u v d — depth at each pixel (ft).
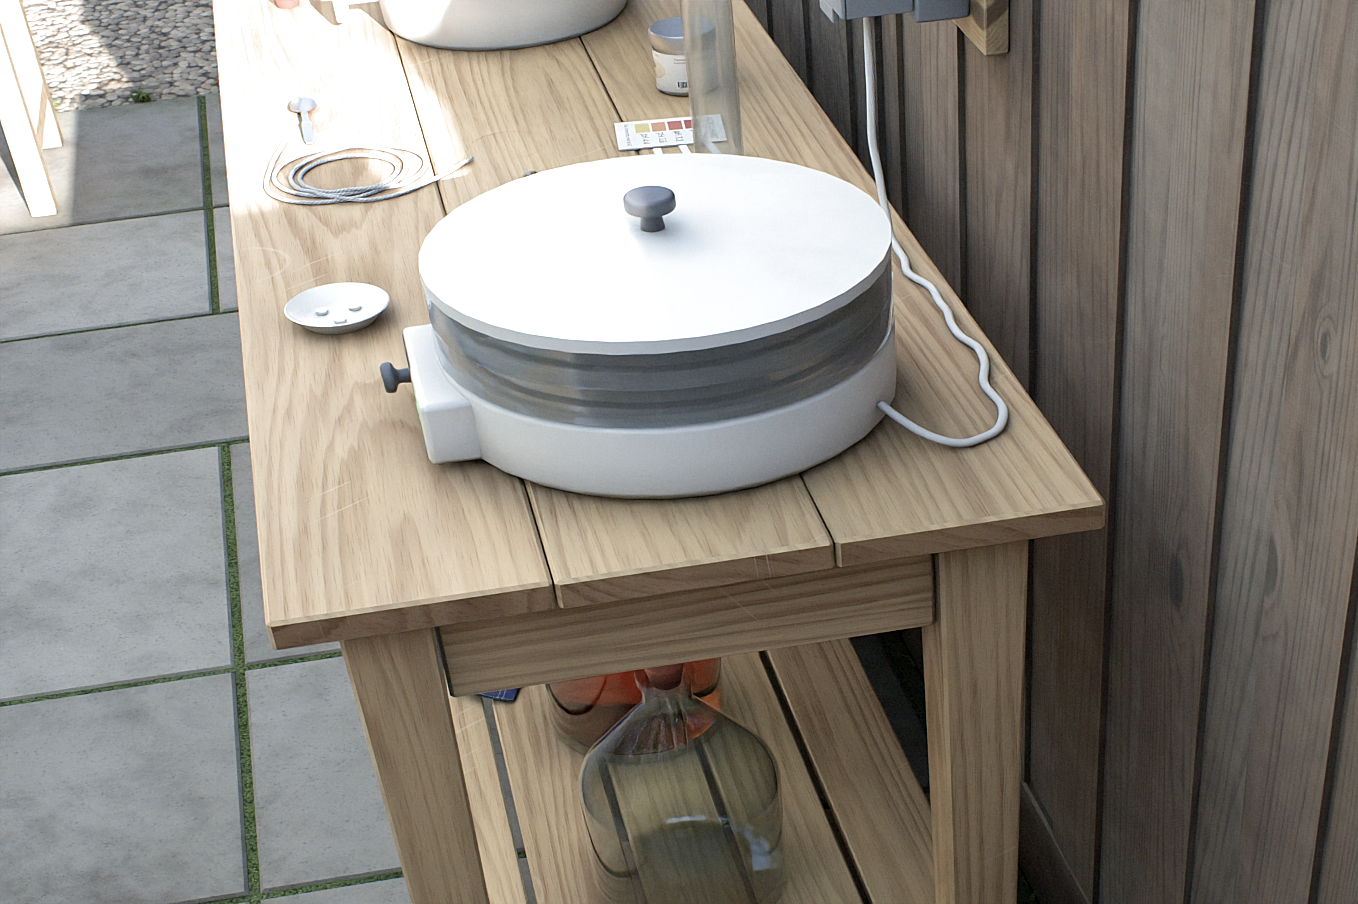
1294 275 4.458
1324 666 4.677
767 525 5.113
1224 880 5.688
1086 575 6.261
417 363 5.457
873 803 7.142
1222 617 5.293
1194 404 5.118
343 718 8.770
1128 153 5.243
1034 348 6.358
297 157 7.139
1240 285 4.741
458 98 7.511
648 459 5.123
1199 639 5.426
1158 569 5.624
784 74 7.512
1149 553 5.668
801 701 7.625
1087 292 5.721
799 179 5.572
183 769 8.551
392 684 5.239
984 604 5.421
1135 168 5.236
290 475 5.440
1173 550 5.479
